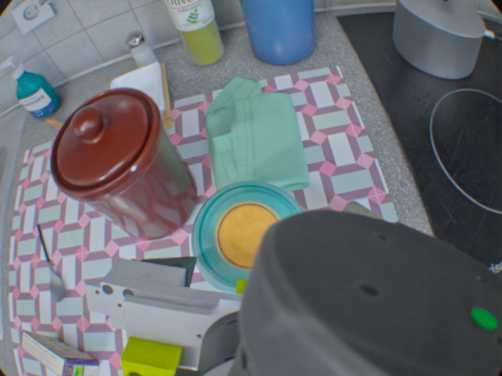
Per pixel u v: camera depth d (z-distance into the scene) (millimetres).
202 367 134
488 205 355
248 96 481
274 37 460
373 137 431
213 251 235
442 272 54
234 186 264
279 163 412
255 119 445
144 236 388
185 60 559
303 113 463
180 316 160
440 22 367
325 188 408
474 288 51
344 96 466
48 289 405
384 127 436
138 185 305
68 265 417
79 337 369
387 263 52
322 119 453
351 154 422
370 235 63
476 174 376
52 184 486
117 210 320
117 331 367
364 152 421
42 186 489
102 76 587
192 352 167
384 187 395
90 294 180
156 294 168
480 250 334
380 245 59
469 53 391
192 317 160
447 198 371
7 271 433
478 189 367
